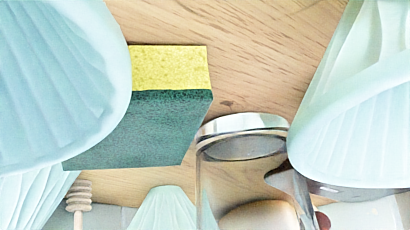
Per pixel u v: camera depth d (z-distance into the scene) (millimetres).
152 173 407
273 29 221
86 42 86
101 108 105
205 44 228
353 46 121
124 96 95
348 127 169
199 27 215
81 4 69
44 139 126
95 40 76
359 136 174
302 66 256
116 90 93
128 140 249
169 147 267
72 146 120
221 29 218
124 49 84
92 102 105
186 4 199
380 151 179
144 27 211
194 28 215
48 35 109
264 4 203
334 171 168
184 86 213
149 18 206
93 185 425
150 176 415
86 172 390
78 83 106
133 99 206
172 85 212
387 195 483
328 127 160
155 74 213
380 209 532
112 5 195
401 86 179
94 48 84
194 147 357
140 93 208
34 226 320
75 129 118
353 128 171
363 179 178
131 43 222
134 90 208
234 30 219
